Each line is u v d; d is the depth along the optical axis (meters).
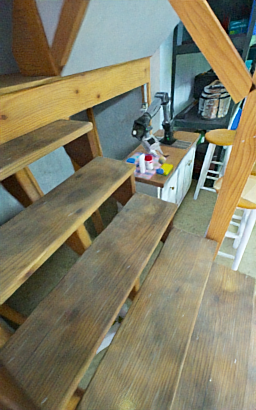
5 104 0.778
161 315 0.742
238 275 1.020
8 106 0.789
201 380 0.725
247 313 0.879
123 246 0.789
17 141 0.809
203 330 0.845
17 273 0.523
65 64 0.850
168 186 1.348
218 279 1.014
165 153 1.477
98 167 0.944
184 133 1.748
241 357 0.764
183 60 2.044
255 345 0.934
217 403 0.676
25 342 0.557
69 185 0.845
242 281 0.993
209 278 1.024
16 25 0.904
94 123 2.403
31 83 0.823
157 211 0.929
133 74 1.481
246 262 1.467
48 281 1.518
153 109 1.207
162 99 1.246
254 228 1.710
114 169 0.912
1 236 0.642
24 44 0.949
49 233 0.629
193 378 0.732
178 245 0.987
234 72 0.534
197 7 0.493
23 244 0.604
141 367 0.629
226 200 0.814
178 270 0.880
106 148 2.643
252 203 0.957
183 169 1.639
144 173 1.281
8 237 0.634
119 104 2.088
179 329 0.699
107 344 1.126
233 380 0.717
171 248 0.978
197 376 0.735
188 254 0.940
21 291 1.476
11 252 0.583
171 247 0.982
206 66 2.890
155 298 0.794
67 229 0.638
